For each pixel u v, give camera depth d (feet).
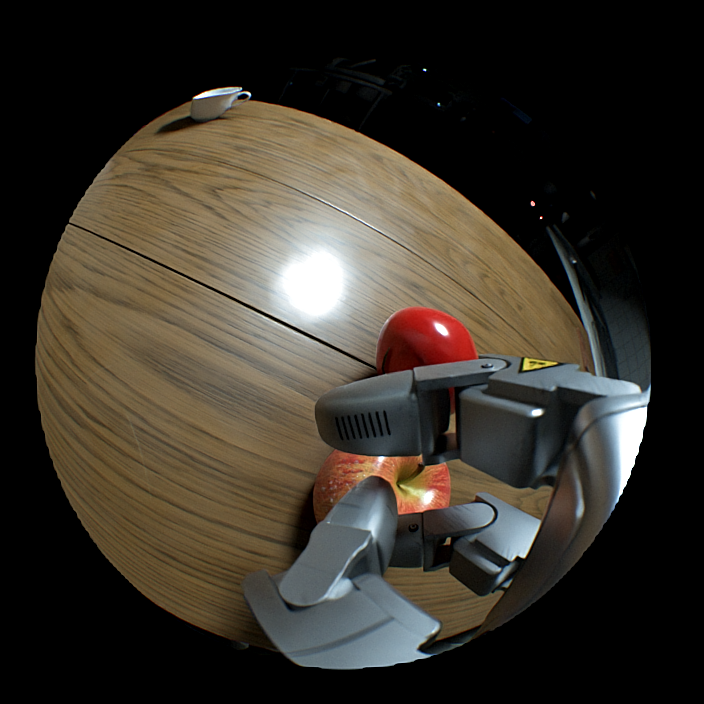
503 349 0.962
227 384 0.524
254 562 0.412
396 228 0.944
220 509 0.430
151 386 0.453
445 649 1.128
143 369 0.455
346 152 1.070
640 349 2.589
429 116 8.819
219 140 0.785
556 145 5.398
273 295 0.637
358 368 0.661
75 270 0.410
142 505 0.361
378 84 3.161
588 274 3.952
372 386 0.253
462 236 1.166
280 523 0.466
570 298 3.452
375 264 0.817
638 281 2.009
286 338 0.612
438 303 0.876
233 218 0.669
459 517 0.271
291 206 0.772
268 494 0.479
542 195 4.749
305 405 0.576
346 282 0.742
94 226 0.462
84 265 0.430
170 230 0.576
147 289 0.507
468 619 0.492
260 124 0.937
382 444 0.241
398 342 0.485
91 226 0.455
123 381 0.427
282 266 0.676
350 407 0.246
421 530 0.274
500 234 1.467
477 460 0.196
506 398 0.177
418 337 0.458
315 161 0.934
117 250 0.491
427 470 0.419
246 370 0.550
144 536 0.333
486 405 0.180
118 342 0.443
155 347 0.481
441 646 1.280
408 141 9.831
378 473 0.377
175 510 0.391
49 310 0.334
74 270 0.408
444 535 0.255
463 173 11.091
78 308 0.403
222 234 0.637
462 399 0.203
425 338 0.451
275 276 0.657
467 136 10.518
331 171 0.942
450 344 0.444
